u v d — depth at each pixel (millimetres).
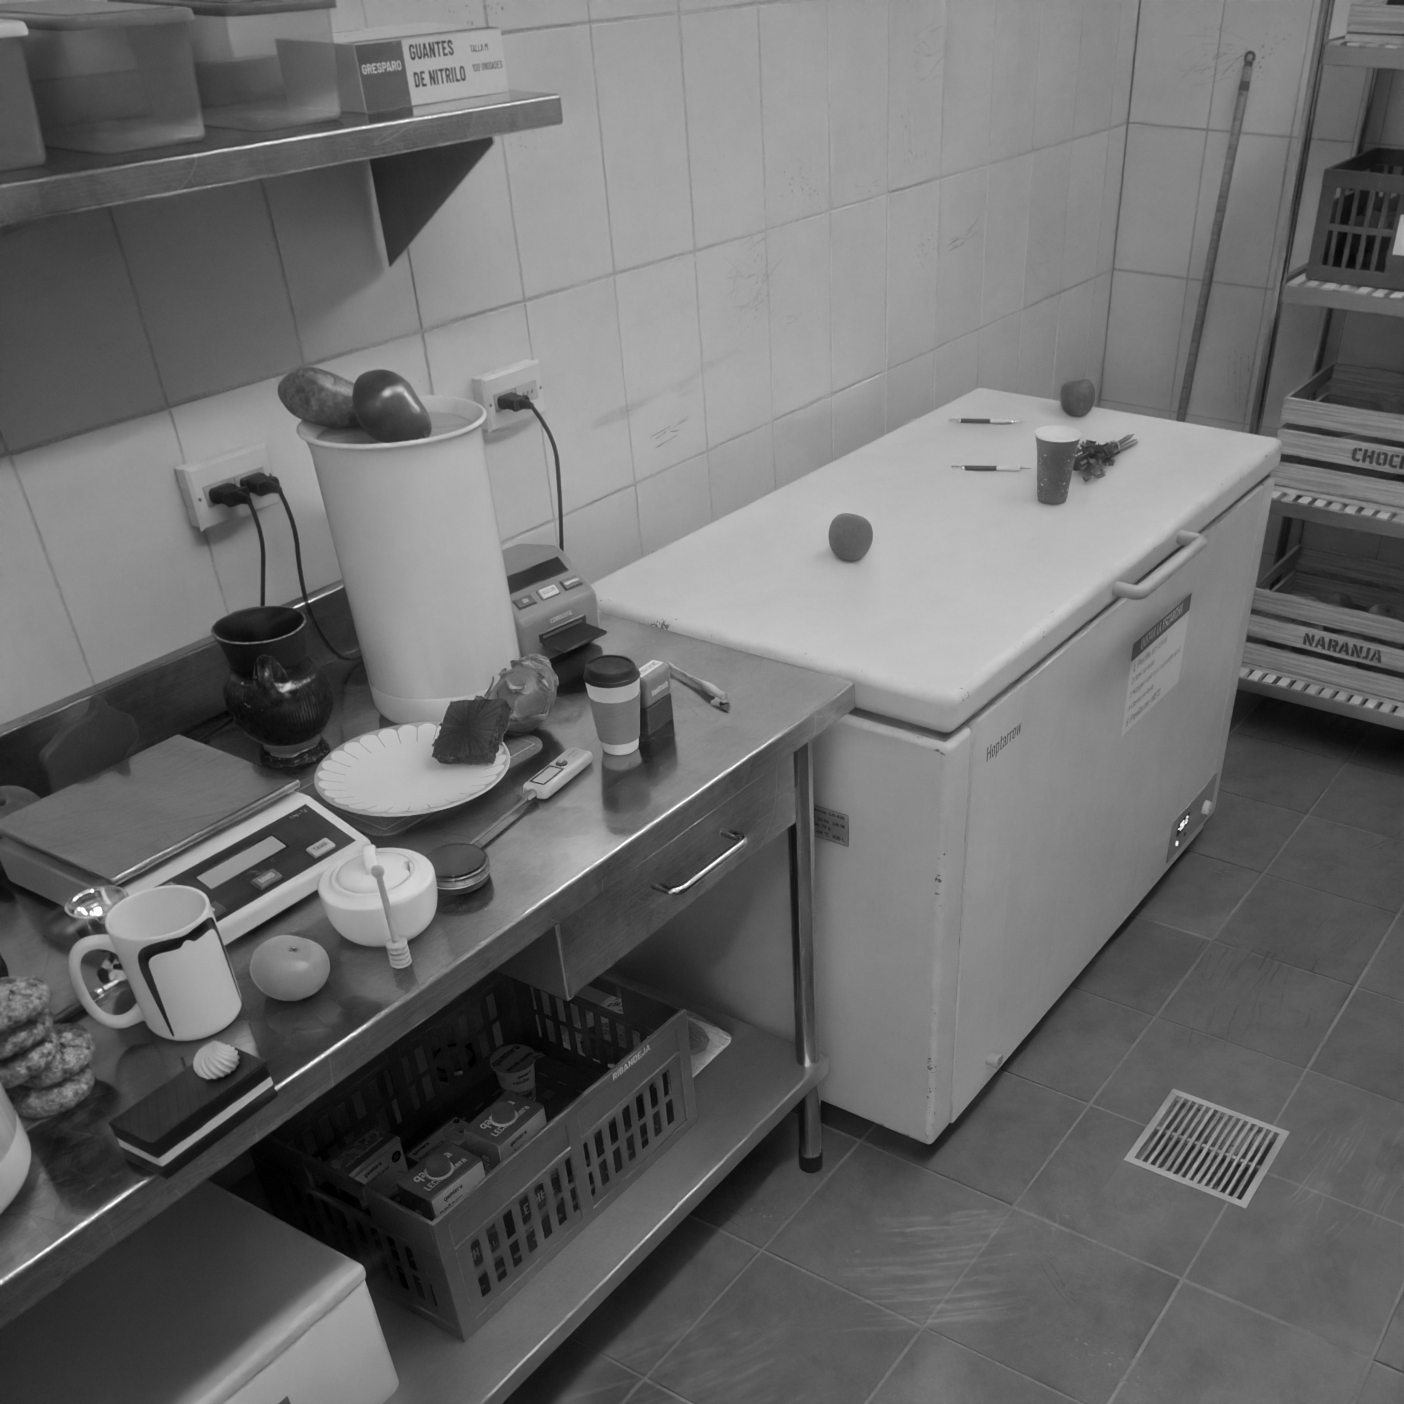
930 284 2906
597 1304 1945
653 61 2080
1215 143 3318
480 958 1433
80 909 1358
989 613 2079
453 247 1895
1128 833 2730
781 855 2196
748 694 1854
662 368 2318
